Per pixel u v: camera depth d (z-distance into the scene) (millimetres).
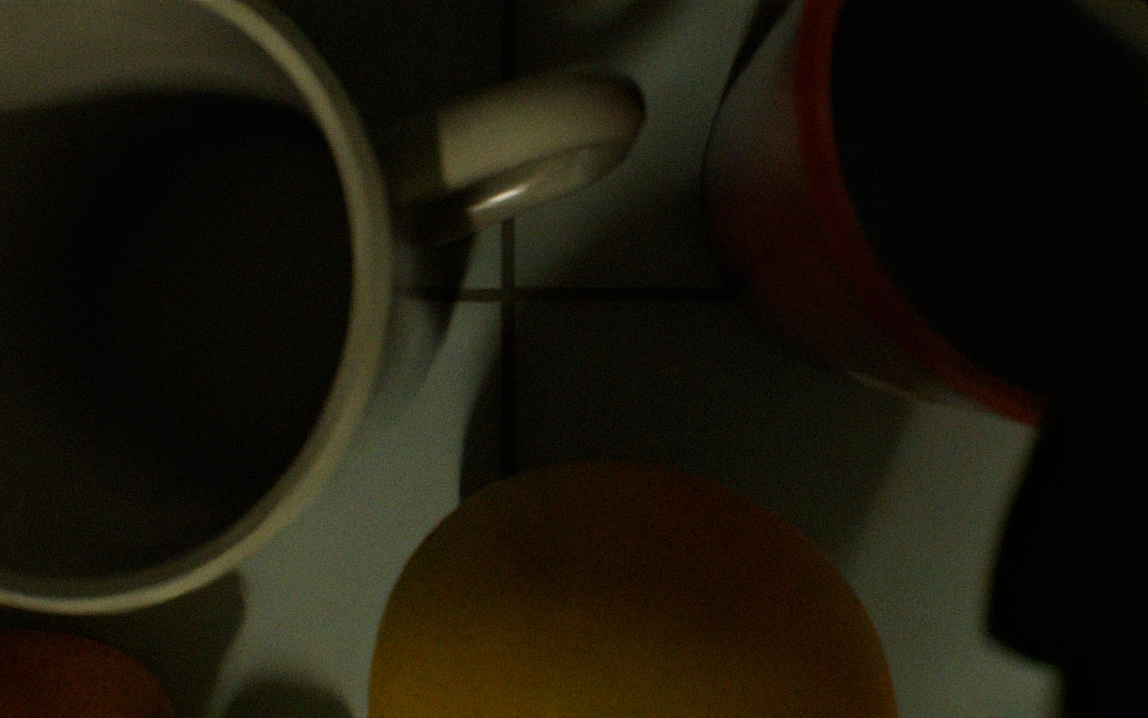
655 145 216
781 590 150
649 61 215
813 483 220
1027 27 186
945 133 212
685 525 155
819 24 120
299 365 208
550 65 214
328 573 216
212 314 207
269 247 207
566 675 139
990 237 213
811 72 120
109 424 195
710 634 141
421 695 150
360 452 152
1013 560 61
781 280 159
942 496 221
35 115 155
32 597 119
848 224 121
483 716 142
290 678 217
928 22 203
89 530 145
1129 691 53
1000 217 213
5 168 159
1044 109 203
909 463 221
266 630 216
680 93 215
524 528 159
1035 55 193
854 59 211
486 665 144
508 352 216
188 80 170
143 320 207
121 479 175
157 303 207
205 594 215
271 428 209
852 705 146
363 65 212
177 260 206
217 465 208
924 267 213
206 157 206
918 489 221
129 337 207
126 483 174
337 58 212
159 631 215
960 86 212
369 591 217
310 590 216
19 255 175
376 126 213
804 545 165
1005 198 213
